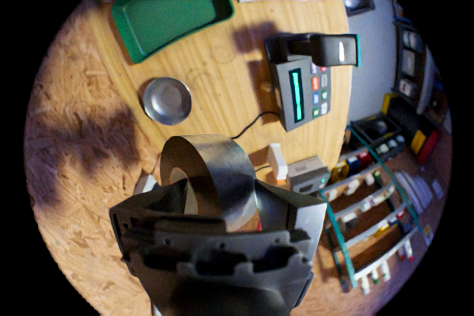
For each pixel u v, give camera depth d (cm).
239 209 12.4
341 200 126.1
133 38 24.8
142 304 13.7
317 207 6.6
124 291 12.6
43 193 6.3
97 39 17.8
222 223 5.4
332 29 27.6
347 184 113.6
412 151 100.1
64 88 12.3
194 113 44.0
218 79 37.9
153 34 26.1
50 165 9.1
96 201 18.2
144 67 31.9
